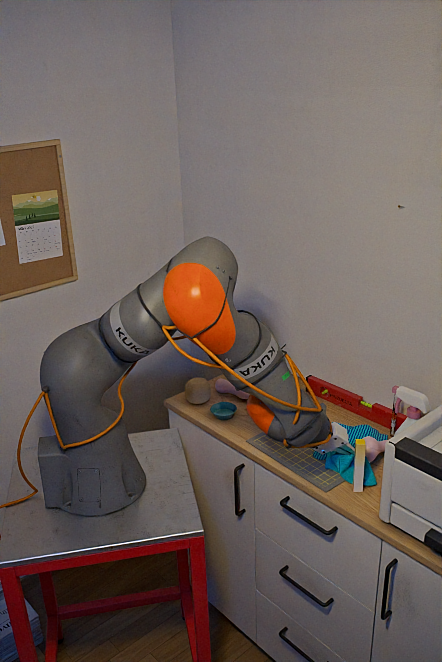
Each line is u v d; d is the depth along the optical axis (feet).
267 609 6.280
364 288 5.893
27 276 6.509
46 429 7.239
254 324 4.286
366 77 5.221
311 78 5.640
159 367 8.117
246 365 4.305
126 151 6.887
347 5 5.155
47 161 6.294
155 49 6.761
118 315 4.386
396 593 4.803
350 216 5.769
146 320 4.306
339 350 6.366
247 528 6.115
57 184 6.436
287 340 6.907
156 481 5.503
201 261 3.970
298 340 6.775
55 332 6.951
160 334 4.370
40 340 6.855
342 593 5.301
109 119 6.641
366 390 6.251
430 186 5.079
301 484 5.241
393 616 4.905
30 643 5.038
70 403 4.719
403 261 5.483
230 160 6.744
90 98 6.431
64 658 6.797
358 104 5.356
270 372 4.390
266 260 6.783
